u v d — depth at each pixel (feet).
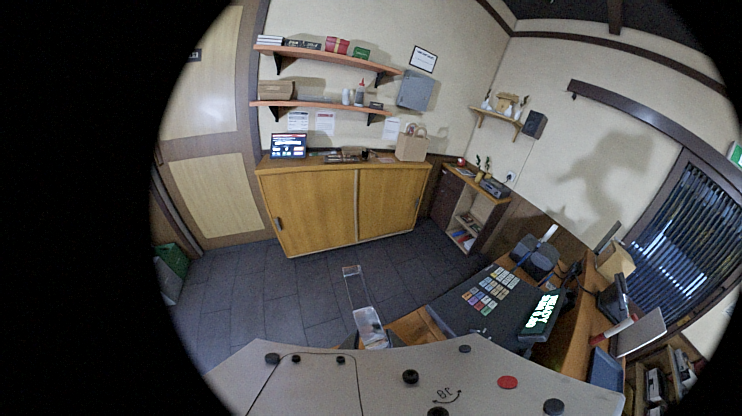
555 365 0.688
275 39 0.980
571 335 0.853
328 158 2.960
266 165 1.991
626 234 2.778
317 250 3.751
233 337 1.132
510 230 5.562
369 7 1.753
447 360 0.171
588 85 2.733
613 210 3.057
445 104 4.645
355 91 2.918
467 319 1.149
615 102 2.374
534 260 1.998
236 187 2.125
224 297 1.515
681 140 1.382
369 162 3.503
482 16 3.045
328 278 3.551
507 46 4.212
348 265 4.152
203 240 1.644
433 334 1.125
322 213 3.333
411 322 1.154
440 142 5.522
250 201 2.550
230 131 1.527
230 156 1.746
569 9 2.047
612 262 1.550
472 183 5.207
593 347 0.744
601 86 2.627
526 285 1.589
